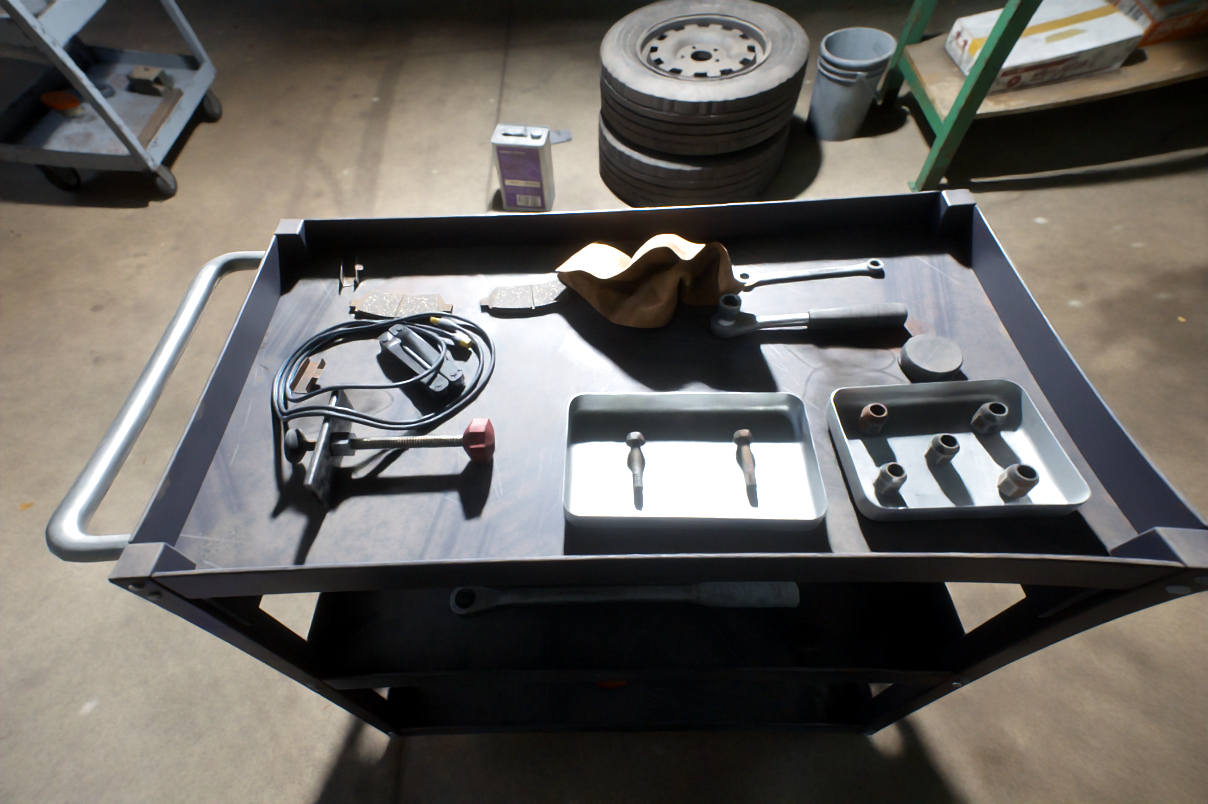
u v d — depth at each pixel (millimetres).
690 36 2029
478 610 836
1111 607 544
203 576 501
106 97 2331
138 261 2054
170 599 538
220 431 627
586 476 575
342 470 600
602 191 2187
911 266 728
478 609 836
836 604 838
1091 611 555
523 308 710
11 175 2309
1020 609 625
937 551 528
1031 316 629
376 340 699
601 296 709
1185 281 1788
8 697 1309
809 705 1076
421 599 867
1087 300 1771
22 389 1756
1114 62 1968
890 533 538
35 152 2080
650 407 613
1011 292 656
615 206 2134
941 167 2005
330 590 532
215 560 553
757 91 1791
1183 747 1182
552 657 813
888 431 590
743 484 563
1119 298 1768
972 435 584
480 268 763
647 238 777
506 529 555
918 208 749
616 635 826
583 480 573
